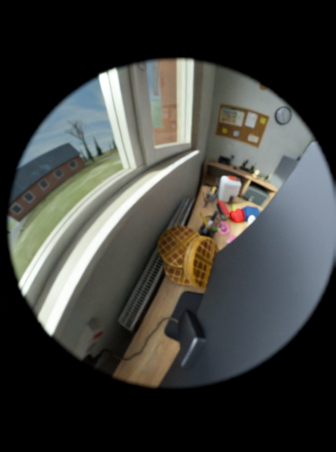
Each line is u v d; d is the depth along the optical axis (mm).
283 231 50
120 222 154
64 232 102
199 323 120
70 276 77
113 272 196
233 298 86
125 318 204
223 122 713
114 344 202
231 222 460
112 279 194
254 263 82
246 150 888
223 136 893
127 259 252
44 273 56
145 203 262
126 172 230
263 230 84
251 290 64
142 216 270
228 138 890
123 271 242
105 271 166
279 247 51
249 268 88
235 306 73
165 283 294
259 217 99
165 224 509
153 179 237
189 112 332
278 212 61
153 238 408
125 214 161
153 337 159
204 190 650
